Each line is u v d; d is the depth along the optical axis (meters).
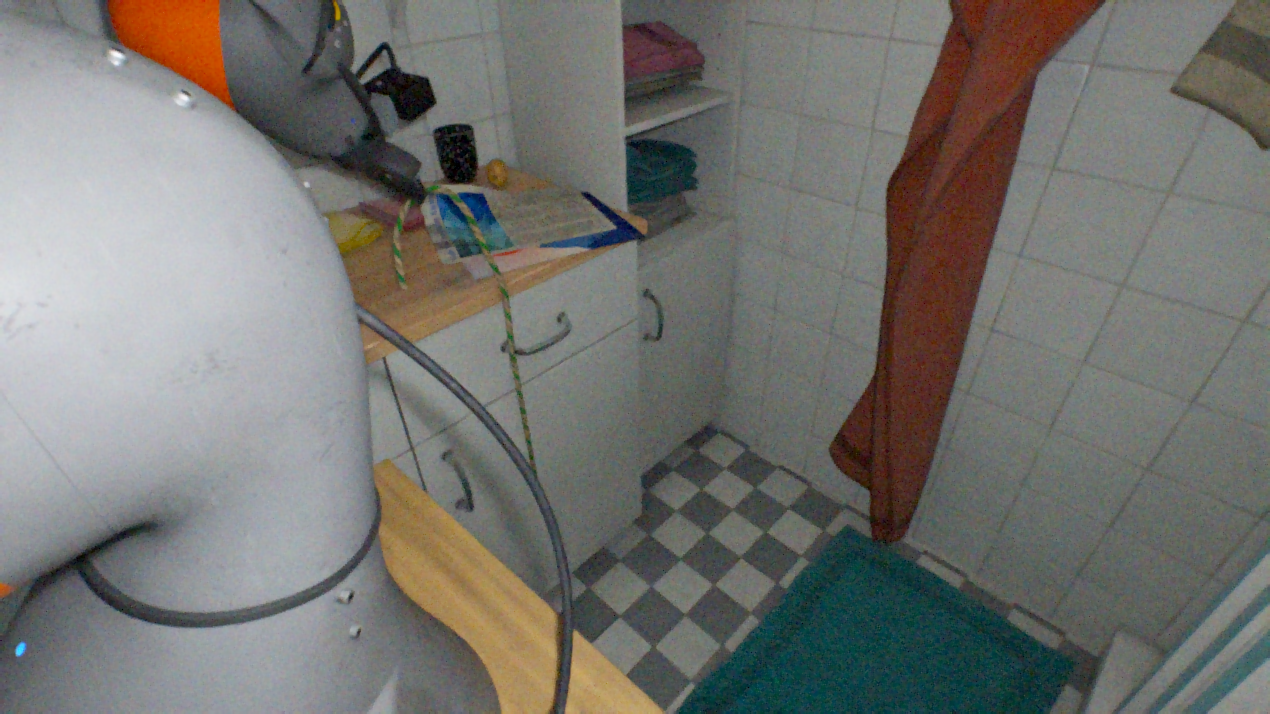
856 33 1.089
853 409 1.436
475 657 0.452
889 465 1.278
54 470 0.159
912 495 1.341
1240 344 0.905
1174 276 0.924
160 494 0.194
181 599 0.235
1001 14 0.786
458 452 0.968
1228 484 0.992
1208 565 1.064
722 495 1.625
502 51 1.212
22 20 0.172
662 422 1.557
